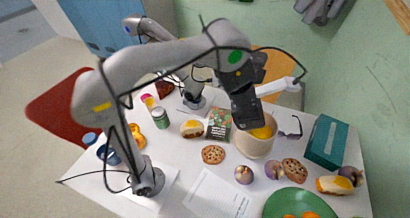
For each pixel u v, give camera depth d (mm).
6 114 1763
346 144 694
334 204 558
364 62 885
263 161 654
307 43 1566
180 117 796
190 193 585
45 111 805
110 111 236
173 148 696
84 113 222
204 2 1654
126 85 227
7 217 1174
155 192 568
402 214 475
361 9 1103
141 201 563
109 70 209
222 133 711
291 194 566
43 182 1320
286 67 1010
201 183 605
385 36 784
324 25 1367
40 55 2458
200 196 578
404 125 553
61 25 2585
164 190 583
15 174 1363
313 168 634
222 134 708
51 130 838
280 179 611
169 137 729
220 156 650
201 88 754
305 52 1635
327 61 1418
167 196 582
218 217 539
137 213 551
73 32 2605
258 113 415
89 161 667
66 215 1175
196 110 806
